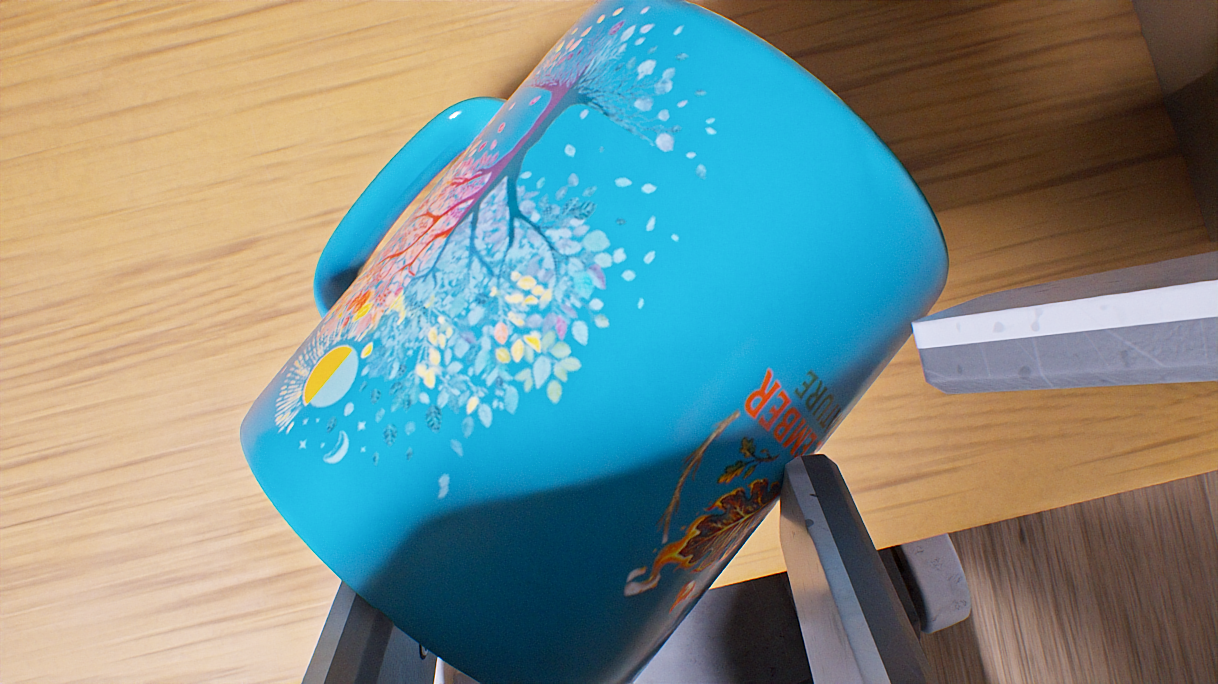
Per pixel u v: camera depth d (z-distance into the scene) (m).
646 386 0.117
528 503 0.116
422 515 0.115
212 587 0.247
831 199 0.120
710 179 0.118
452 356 0.119
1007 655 1.009
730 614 0.819
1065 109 0.239
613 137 0.122
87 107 0.243
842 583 0.110
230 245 0.244
